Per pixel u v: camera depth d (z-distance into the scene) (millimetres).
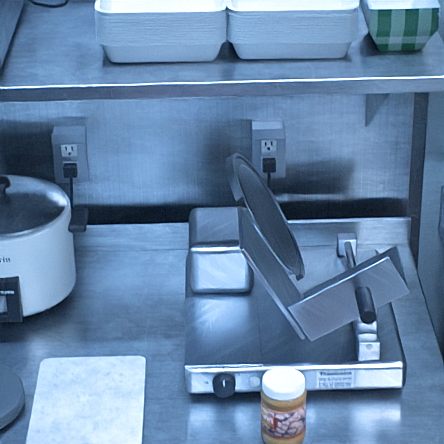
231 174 2375
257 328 2387
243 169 2456
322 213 2841
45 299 2541
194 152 2763
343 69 2249
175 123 2728
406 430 2243
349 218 2848
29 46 2380
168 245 2806
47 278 2525
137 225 2786
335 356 2313
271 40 2254
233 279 2479
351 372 2297
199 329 2388
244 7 2351
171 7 2364
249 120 2727
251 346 2336
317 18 2236
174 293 2653
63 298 2584
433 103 2717
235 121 2728
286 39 2258
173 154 2764
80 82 2223
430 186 2815
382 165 2785
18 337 2523
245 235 2223
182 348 2478
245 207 2831
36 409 2300
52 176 2786
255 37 2254
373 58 2291
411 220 2855
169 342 2497
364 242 2810
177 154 2764
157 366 2427
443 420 2265
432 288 2945
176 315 2580
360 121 2732
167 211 2833
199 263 2460
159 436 2243
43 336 2524
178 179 2794
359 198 2824
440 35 2643
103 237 2794
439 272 2924
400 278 2195
